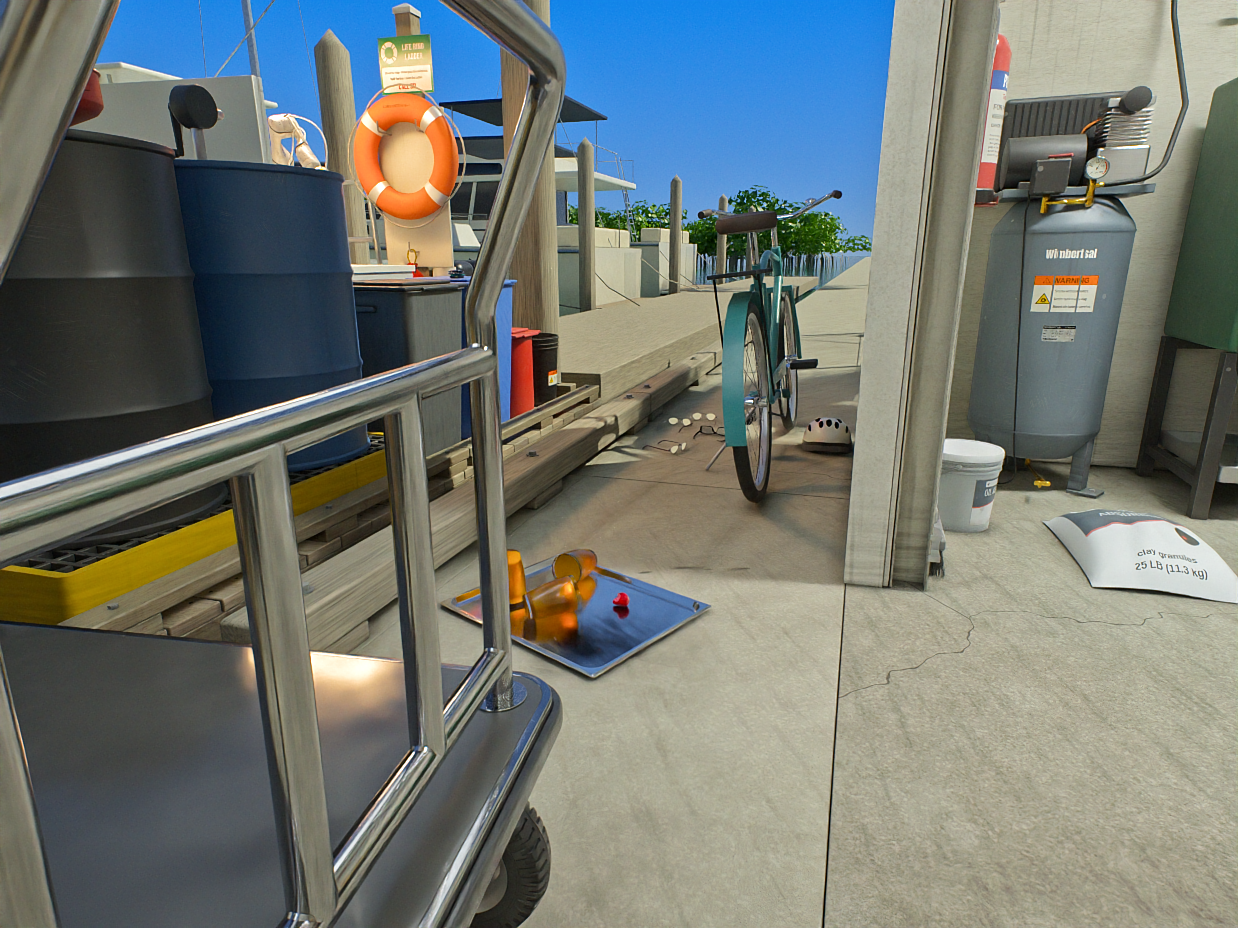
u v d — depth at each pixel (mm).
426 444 2931
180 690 897
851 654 1546
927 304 1718
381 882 623
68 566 1625
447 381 656
